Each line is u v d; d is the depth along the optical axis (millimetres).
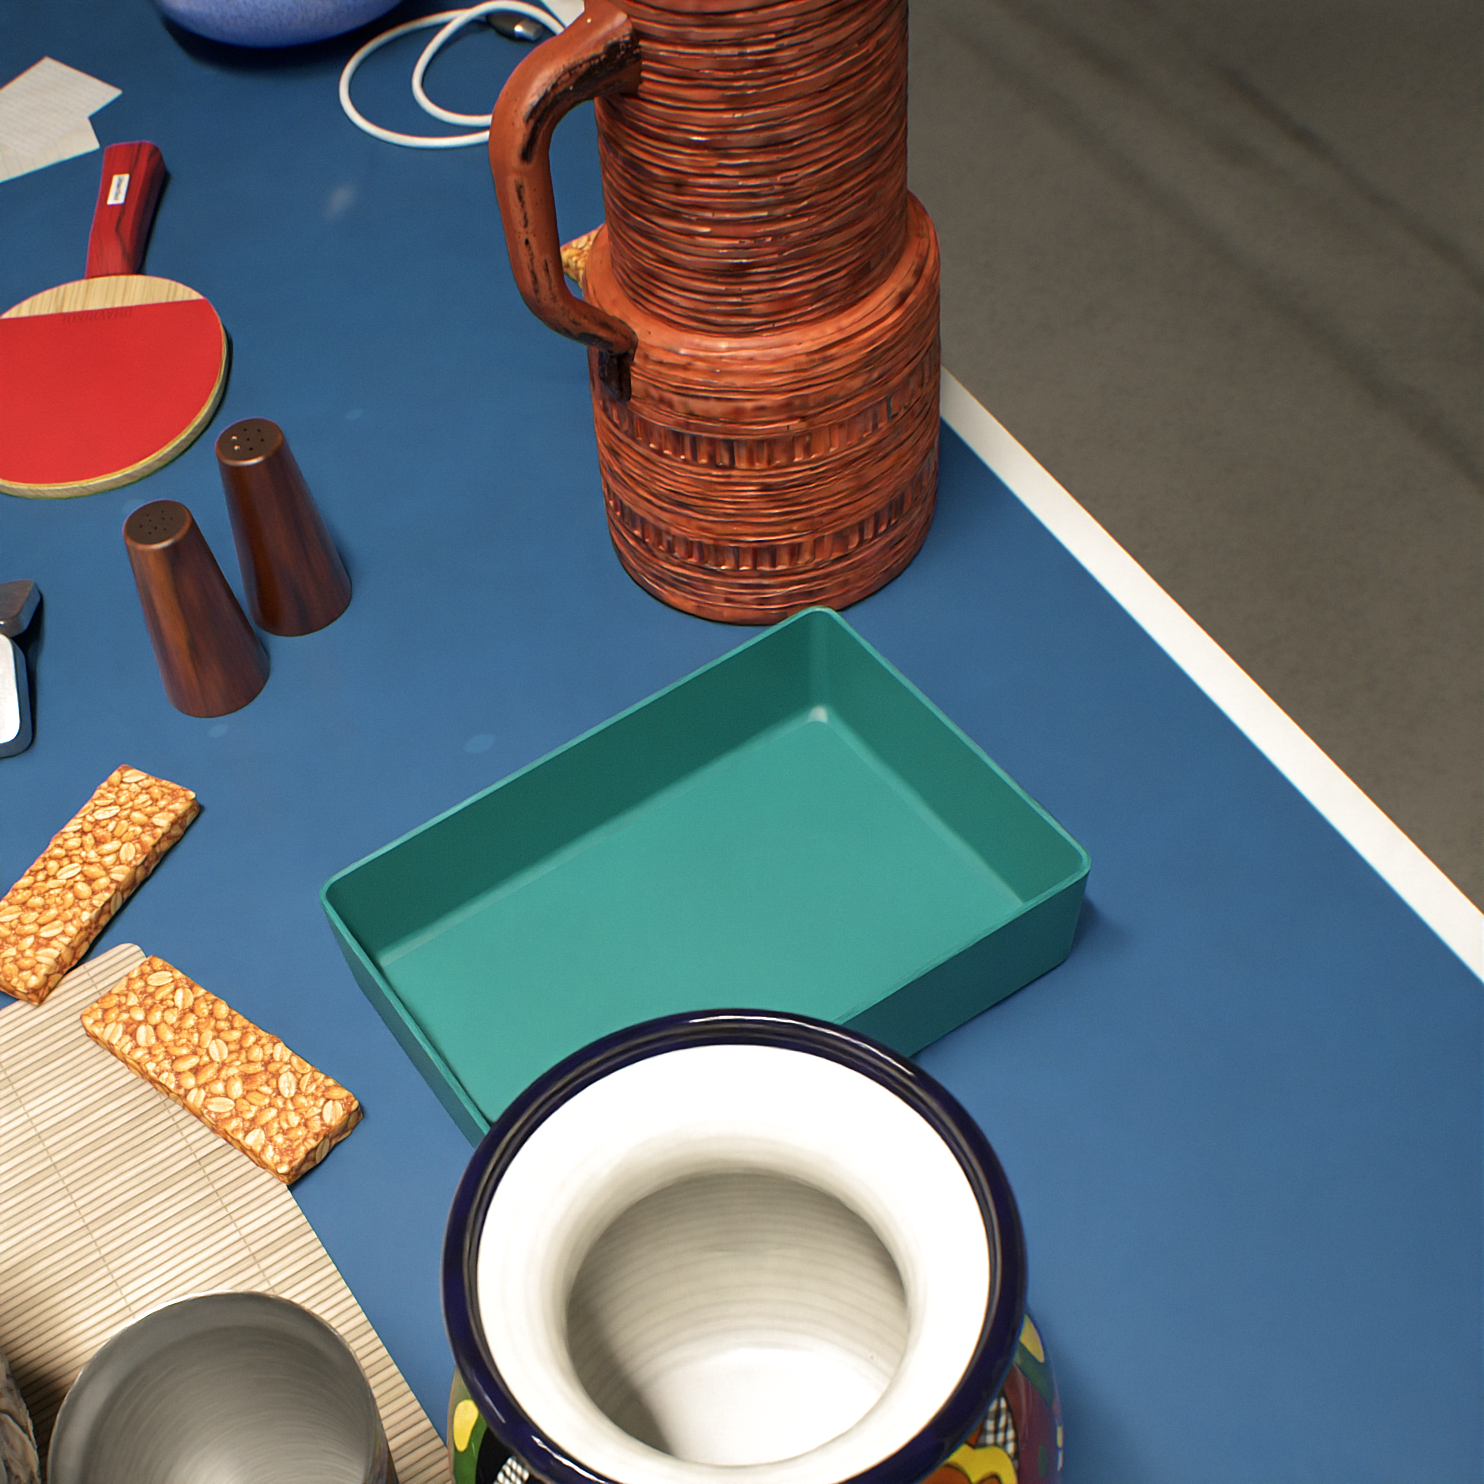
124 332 1040
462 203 1077
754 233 728
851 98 696
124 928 843
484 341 1012
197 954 829
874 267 762
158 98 1178
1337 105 2180
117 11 1238
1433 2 2250
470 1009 788
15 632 916
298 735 887
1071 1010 750
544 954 797
